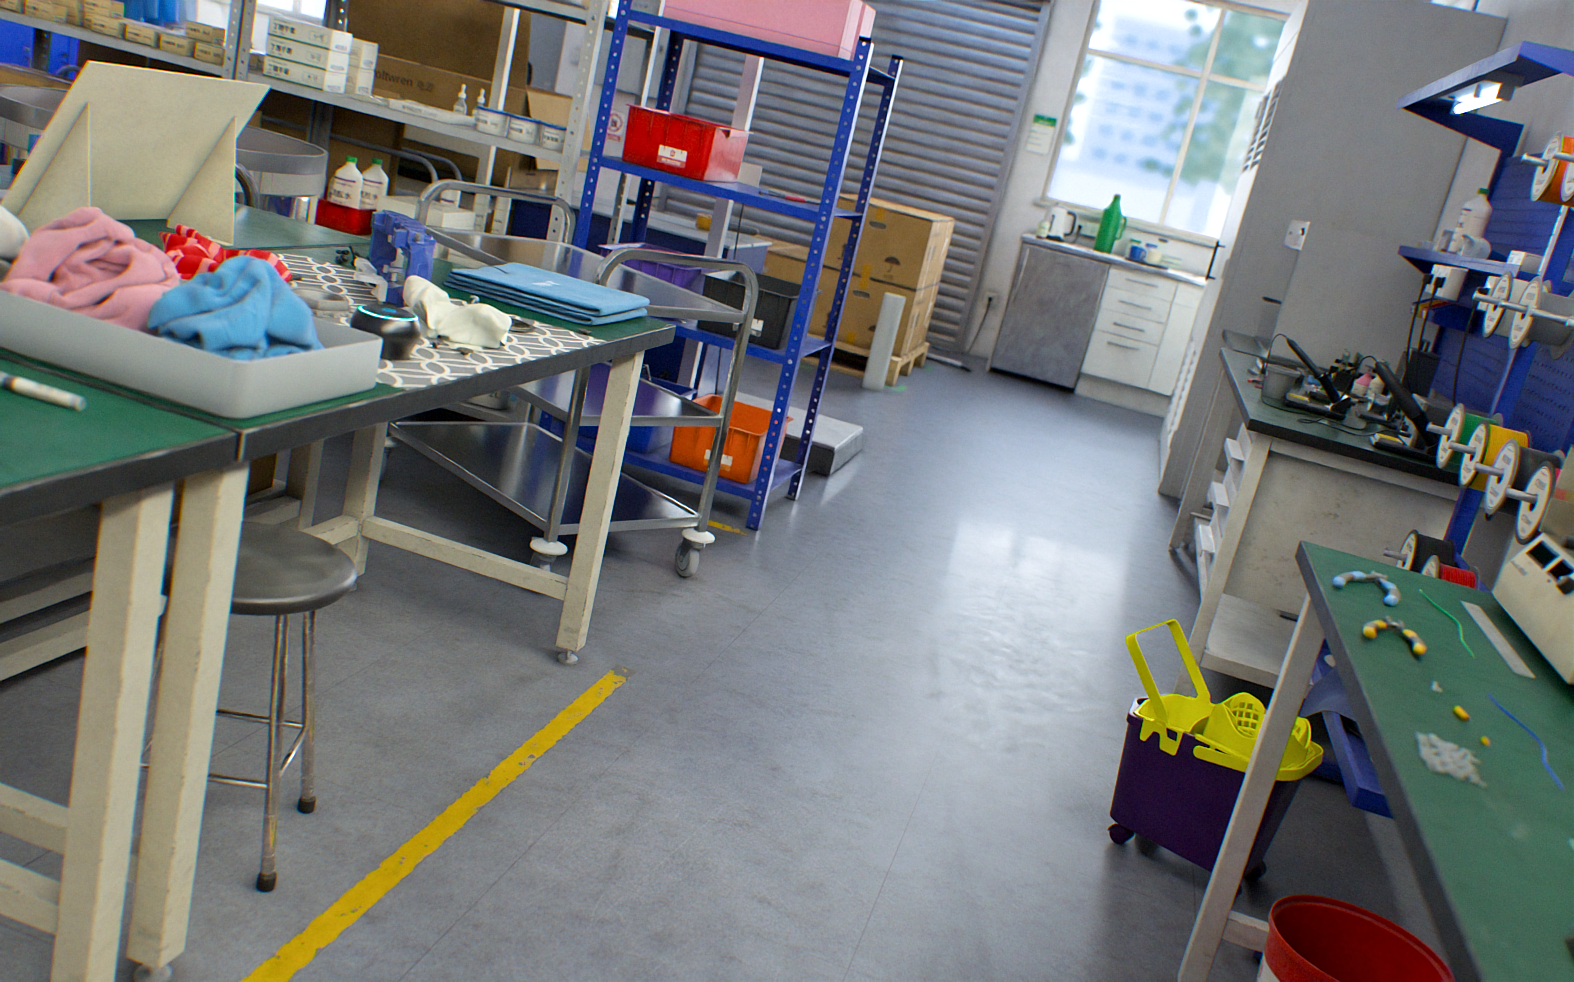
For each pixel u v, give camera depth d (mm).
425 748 2499
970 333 9250
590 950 2042
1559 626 1749
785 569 3969
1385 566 2125
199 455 1451
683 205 9485
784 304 4154
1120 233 8797
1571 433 3256
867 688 3260
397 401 1826
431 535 3045
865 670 3366
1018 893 2501
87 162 2175
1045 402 8047
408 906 2040
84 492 1298
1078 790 2988
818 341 4557
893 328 7031
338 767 2366
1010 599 4200
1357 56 5757
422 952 1946
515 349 2253
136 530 1460
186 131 2418
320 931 1937
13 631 2554
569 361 2363
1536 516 2313
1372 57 5745
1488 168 5168
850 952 2196
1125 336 8466
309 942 1909
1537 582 1899
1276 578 3547
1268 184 5931
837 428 5422
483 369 2062
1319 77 5806
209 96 2395
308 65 4372
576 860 2264
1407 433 3532
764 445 4207
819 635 3522
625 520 3453
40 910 1597
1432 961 2014
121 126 2266
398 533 3030
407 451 4206
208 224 2553
